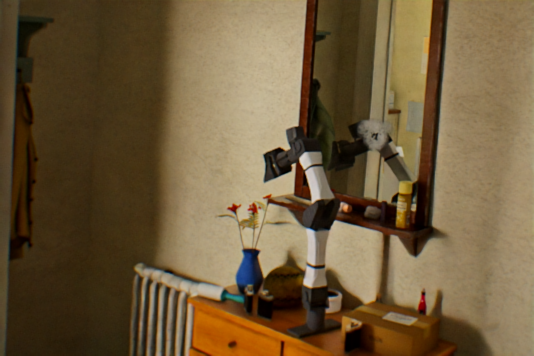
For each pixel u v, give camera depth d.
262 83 3.346
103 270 4.012
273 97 3.311
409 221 2.831
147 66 3.781
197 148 3.588
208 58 3.535
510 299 2.694
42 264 3.885
